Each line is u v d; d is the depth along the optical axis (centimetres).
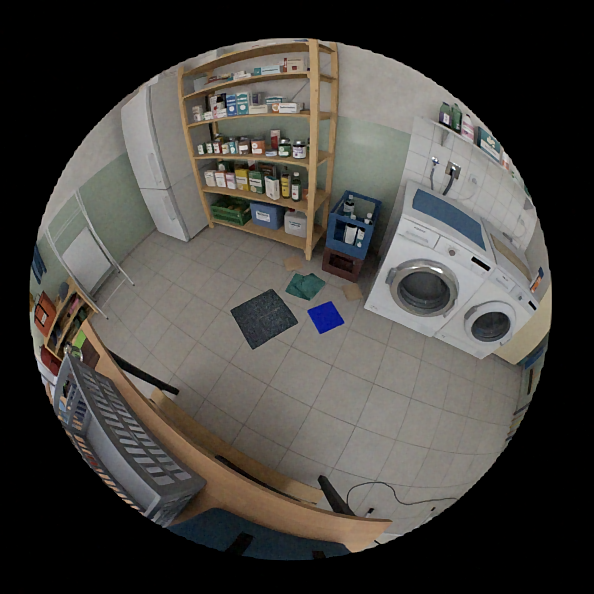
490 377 112.2
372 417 111.6
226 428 109.7
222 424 111.1
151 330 147.4
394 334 143.1
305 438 106.8
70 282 121.1
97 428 32.3
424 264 95.7
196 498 27.9
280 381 127.5
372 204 151.4
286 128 129.8
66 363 26.0
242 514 26.6
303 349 139.5
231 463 79.8
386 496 77.4
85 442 25.2
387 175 125.7
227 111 105.2
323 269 175.0
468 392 110.1
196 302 162.1
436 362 127.9
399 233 94.5
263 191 158.2
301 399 120.8
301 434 108.3
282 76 74.4
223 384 126.0
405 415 109.6
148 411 39.7
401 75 50.8
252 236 205.2
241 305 159.6
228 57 56.2
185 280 175.6
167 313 156.4
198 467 33.2
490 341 100.0
